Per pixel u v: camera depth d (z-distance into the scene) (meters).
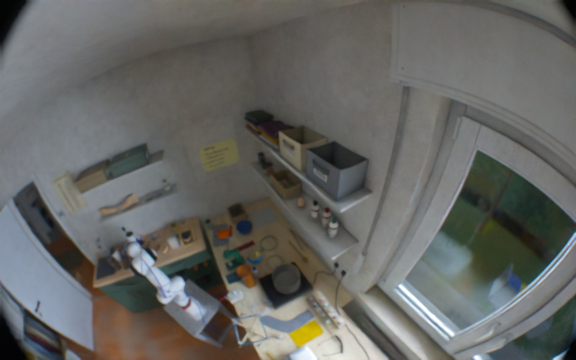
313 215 1.180
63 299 0.875
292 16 0.786
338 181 0.745
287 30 0.933
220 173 1.884
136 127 1.236
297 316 1.204
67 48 0.203
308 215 1.236
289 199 1.371
